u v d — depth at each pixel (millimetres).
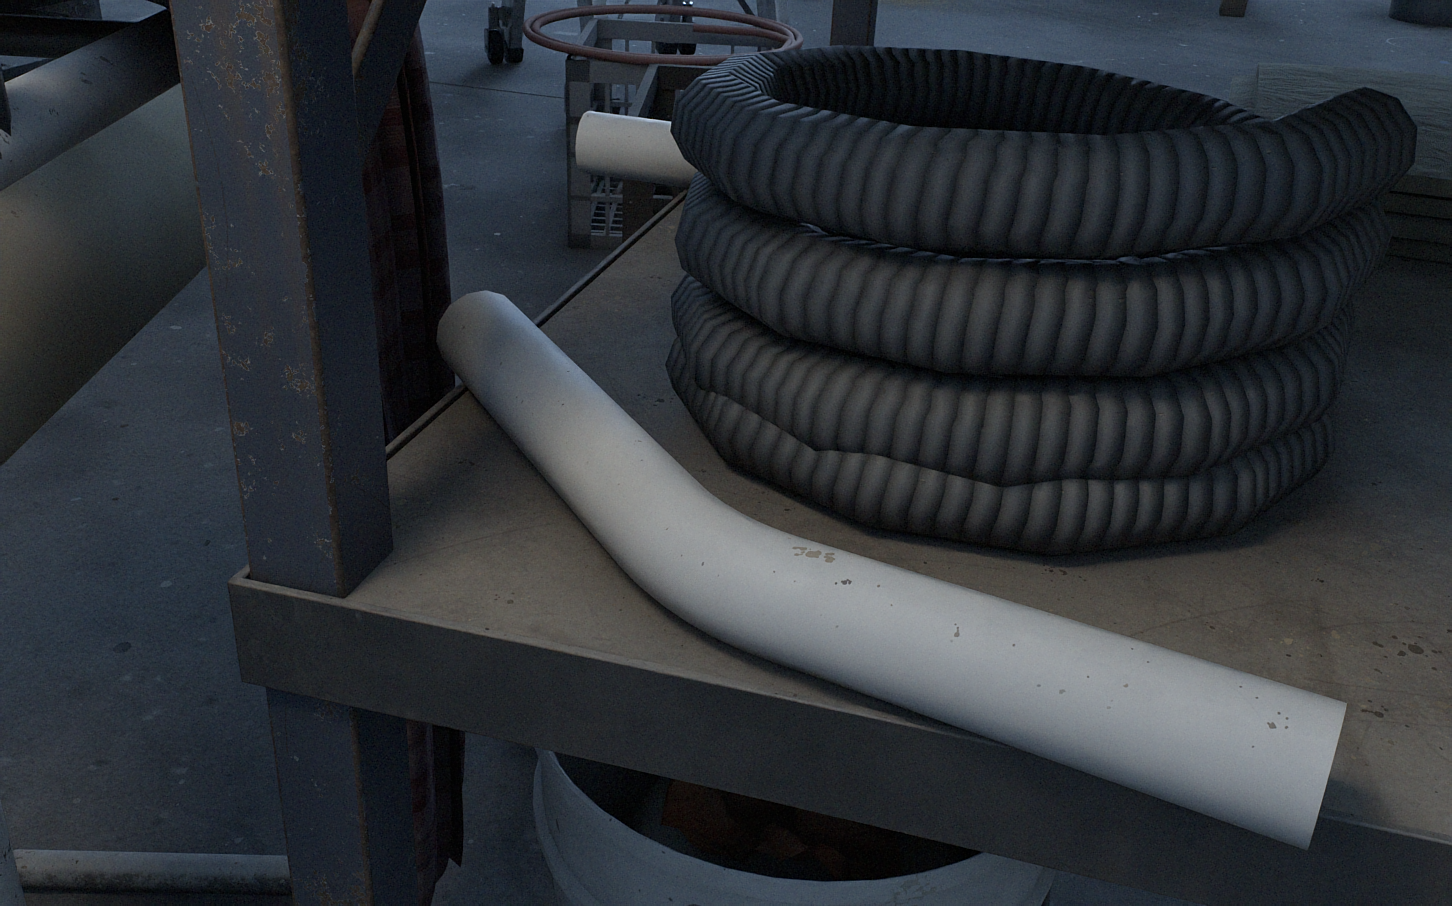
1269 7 4496
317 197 396
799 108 478
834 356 496
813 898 553
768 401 506
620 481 458
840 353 501
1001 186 429
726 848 663
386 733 500
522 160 2487
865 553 493
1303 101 935
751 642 417
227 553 1263
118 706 1063
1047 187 426
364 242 426
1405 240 823
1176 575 491
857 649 396
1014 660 378
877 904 565
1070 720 370
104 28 607
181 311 1771
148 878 885
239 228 398
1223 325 454
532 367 530
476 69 3135
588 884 619
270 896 899
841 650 399
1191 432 470
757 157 473
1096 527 478
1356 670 444
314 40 382
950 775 408
